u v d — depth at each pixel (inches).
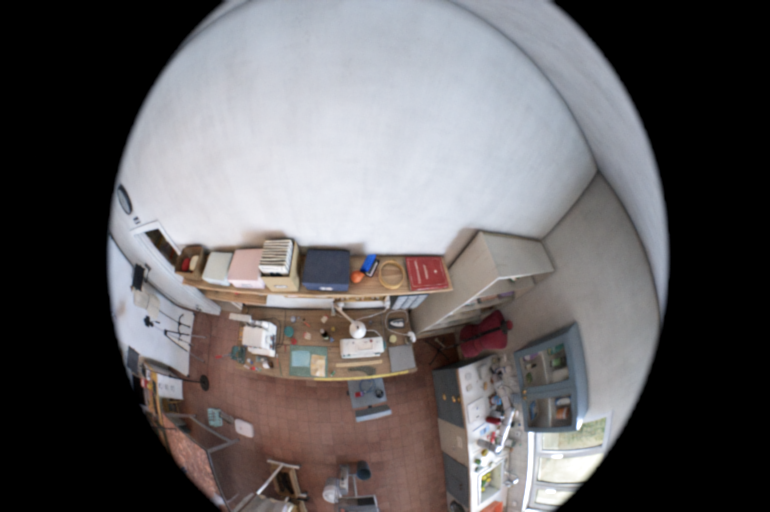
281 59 8.93
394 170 24.21
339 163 21.96
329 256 34.97
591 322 23.76
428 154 22.45
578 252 31.51
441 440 63.71
